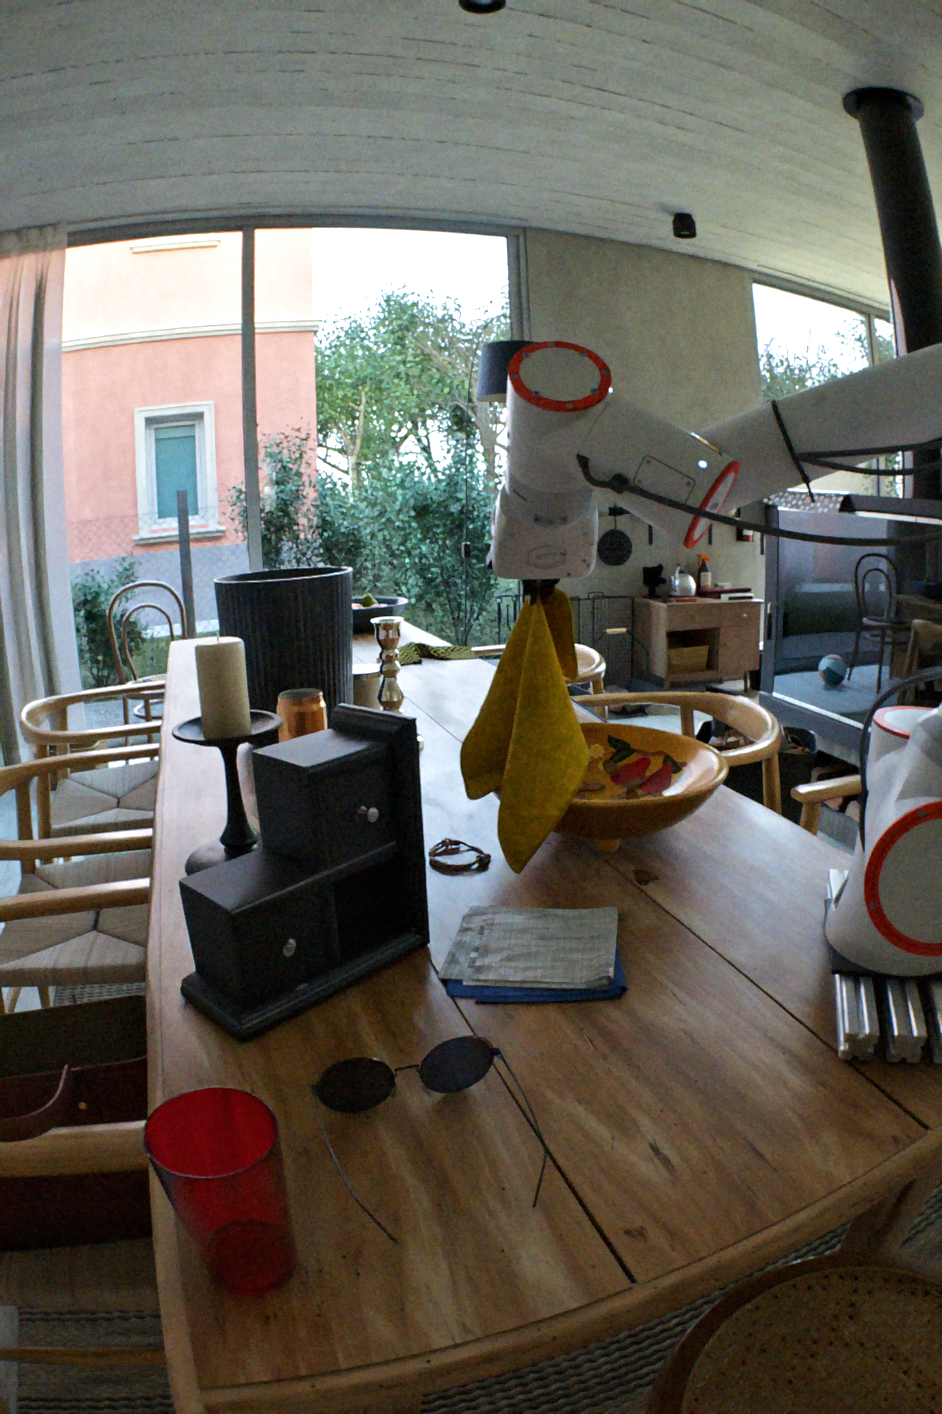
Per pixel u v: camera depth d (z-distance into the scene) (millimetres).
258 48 1859
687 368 4561
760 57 1800
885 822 484
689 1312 988
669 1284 381
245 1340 347
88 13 1399
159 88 2016
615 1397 841
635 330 4394
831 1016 620
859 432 548
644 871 927
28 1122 507
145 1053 806
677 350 4509
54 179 2587
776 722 1670
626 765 1128
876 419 536
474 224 3944
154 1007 688
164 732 1603
